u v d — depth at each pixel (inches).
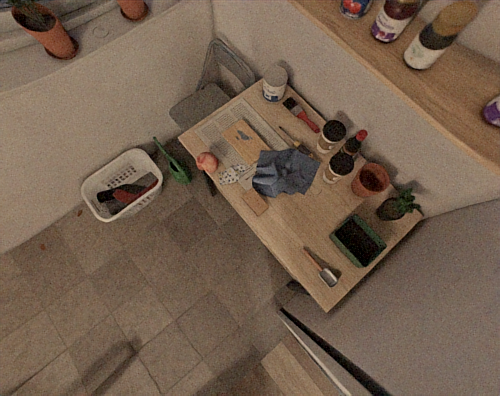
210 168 43.38
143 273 73.21
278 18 43.07
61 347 67.80
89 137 61.57
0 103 45.06
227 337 68.98
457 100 24.72
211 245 75.70
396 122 37.63
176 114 67.34
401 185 45.05
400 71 25.63
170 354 67.54
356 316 33.27
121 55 51.22
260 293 72.16
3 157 52.05
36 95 46.82
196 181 81.20
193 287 72.37
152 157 83.26
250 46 54.64
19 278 72.43
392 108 36.66
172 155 83.61
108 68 51.49
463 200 36.97
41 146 54.88
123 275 72.96
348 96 41.88
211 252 75.13
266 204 43.17
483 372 16.99
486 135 23.67
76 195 74.32
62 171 63.92
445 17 22.38
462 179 35.00
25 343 68.27
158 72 60.59
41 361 67.15
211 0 55.10
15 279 72.37
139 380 65.83
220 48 59.59
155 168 71.65
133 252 74.79
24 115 48.19
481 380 16.76
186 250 75.15
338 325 34.98
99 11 47.07
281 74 46.34
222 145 47.36
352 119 44.46
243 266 74.15
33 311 70.12
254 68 58.88
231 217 78.10
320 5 27.96
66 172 65.06
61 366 66.75
